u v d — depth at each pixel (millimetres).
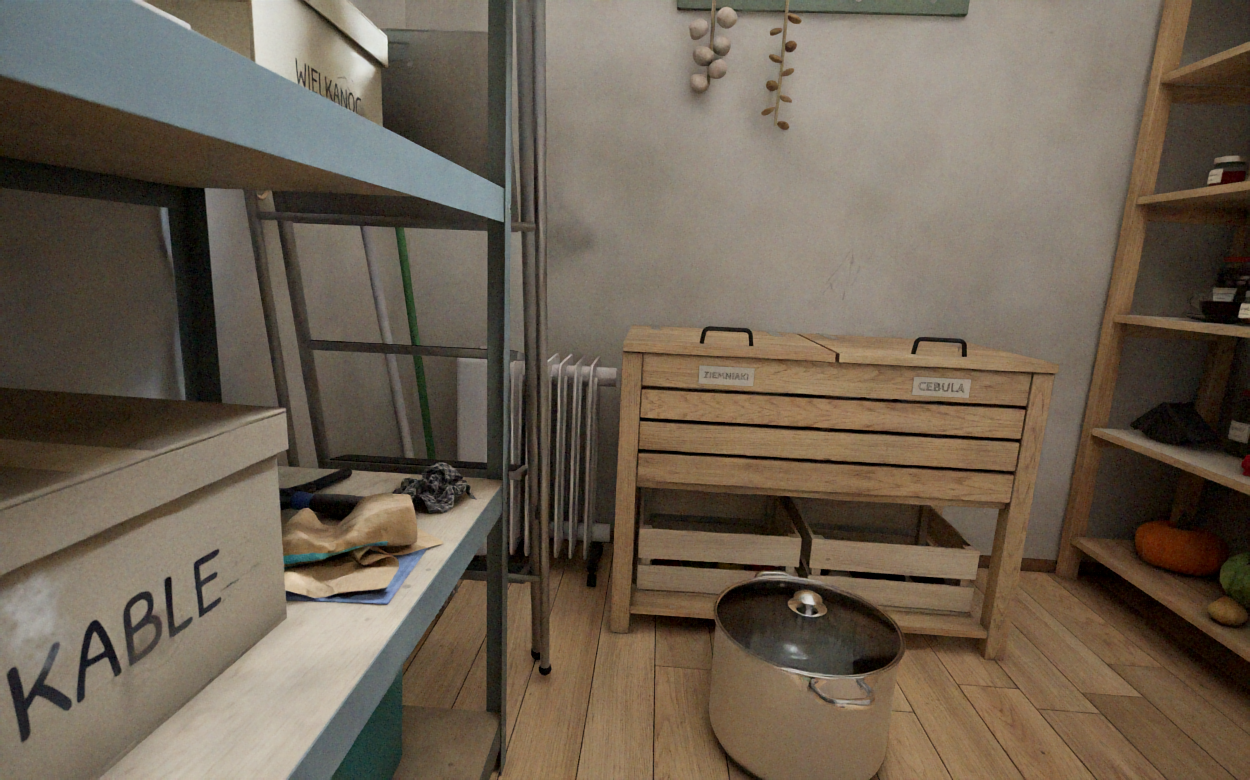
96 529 393
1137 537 1723
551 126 1804
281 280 1258
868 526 1818
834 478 1428
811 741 1034
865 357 1357
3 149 636
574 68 1771
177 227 952
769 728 1056
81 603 394
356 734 519
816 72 1735
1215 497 1812
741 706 1090
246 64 340
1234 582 1459
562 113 1795
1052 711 1317
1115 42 1678
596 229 1851
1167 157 1724
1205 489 1846
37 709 371
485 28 1764
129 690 434
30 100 407
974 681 1405
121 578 422
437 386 1972
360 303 1597
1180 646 1579
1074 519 1872
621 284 1878
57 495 367
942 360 1349
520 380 1690
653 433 1433
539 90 948
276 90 367
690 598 1566
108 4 255
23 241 745
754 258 1841
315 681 518
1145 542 1691
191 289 987
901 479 1419
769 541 1538
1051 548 1954
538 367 1100
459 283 1906
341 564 707
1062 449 1894
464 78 930
